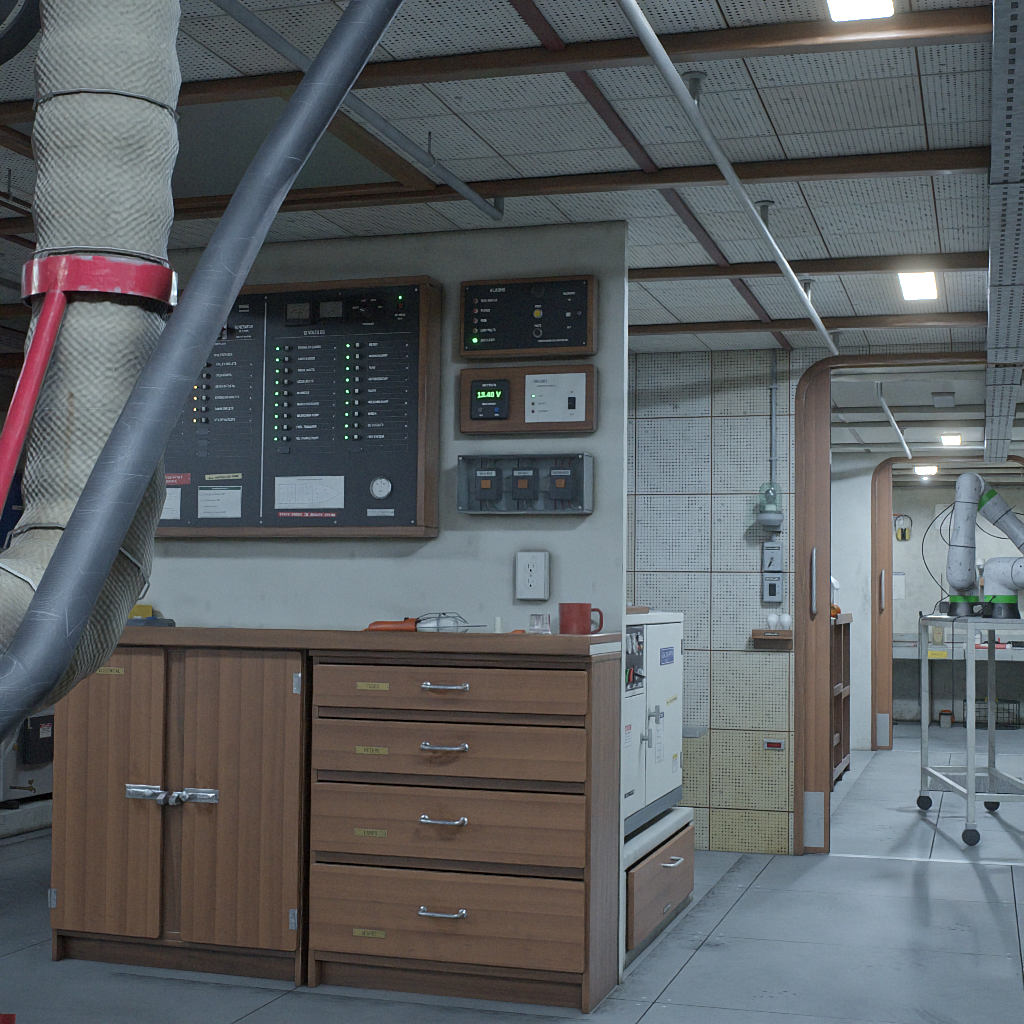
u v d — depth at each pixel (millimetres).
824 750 5805
